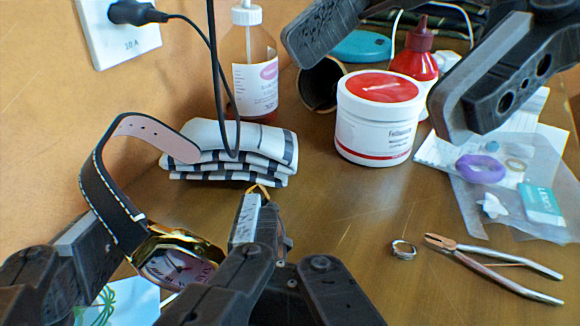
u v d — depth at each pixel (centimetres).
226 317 7.3
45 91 30.1
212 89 50.6
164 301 26.9
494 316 26.7
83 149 34.8
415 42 43.6
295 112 50.9
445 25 78.2
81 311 26.0
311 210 35.3
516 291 28.0
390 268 30.0
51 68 30.0
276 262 10.5
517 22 10.5
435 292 28.2
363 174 39.9
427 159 41.3
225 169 36.9
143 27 36.3
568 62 10.8
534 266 29.7
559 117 51.1
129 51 35.5
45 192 32.5
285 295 9.4
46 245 10.5
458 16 77.1
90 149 35.5
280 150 35.1
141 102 39.7
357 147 39.9
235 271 9.3
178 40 42.2
